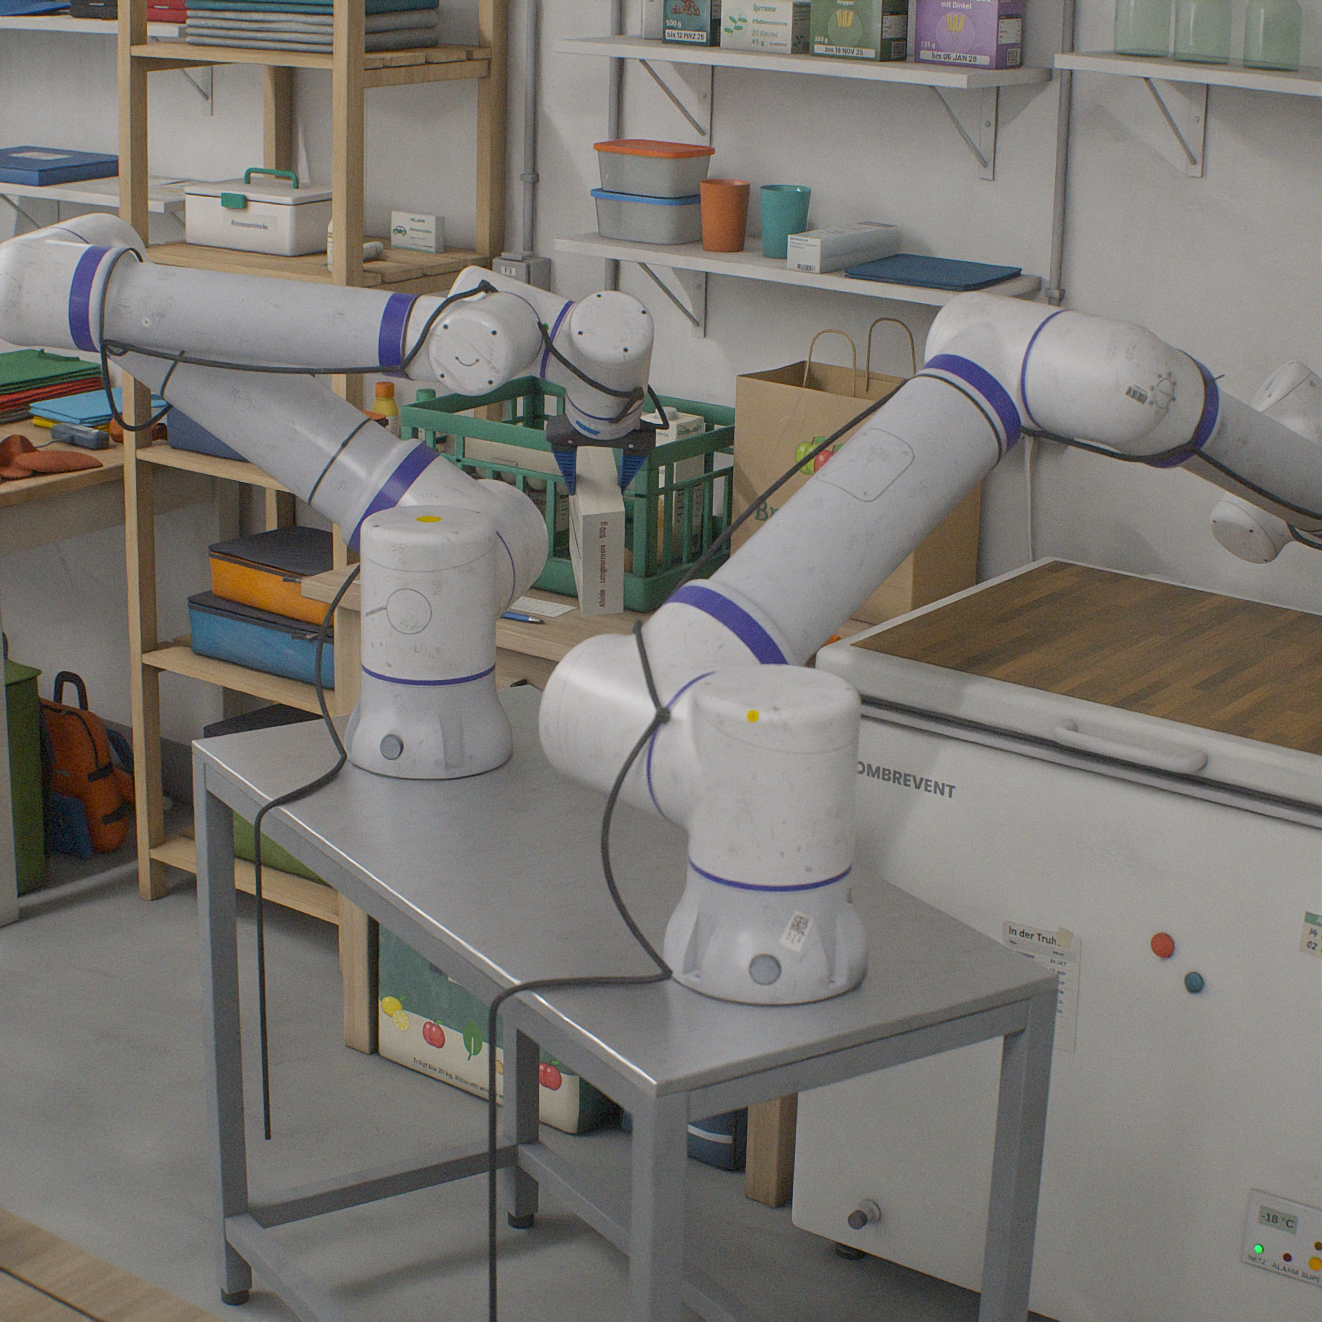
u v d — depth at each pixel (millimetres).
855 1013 2482
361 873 2797
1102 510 3791
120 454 4553
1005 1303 2670
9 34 4955
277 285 3033
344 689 3945
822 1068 2439
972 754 3195
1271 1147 3063
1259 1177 3081
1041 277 3762
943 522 3742
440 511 3101
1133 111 3612
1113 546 3794
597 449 3441
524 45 4218
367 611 3055
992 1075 3282
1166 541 3741
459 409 4059
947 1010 2505
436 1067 4014
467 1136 3858
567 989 2517
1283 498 3008
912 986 2544
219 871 3190
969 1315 3408
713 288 4109
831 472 2750
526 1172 3575
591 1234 3593
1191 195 3590
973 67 3604
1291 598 3642
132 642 4527
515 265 4257
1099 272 3704
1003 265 3794
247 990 4318
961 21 3595
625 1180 3744
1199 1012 3082
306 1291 3163
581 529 3387
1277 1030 3024
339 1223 3596
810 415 3734
